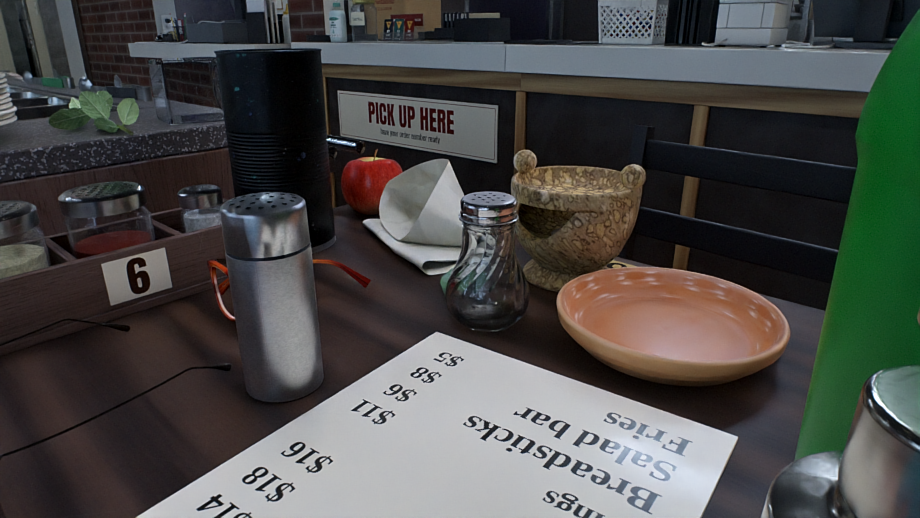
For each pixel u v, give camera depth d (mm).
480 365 408
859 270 187
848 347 193
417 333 457
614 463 315
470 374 398
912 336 175
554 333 456
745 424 348
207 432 345
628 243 930
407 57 2254
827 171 723
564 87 1862
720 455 319
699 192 1676
